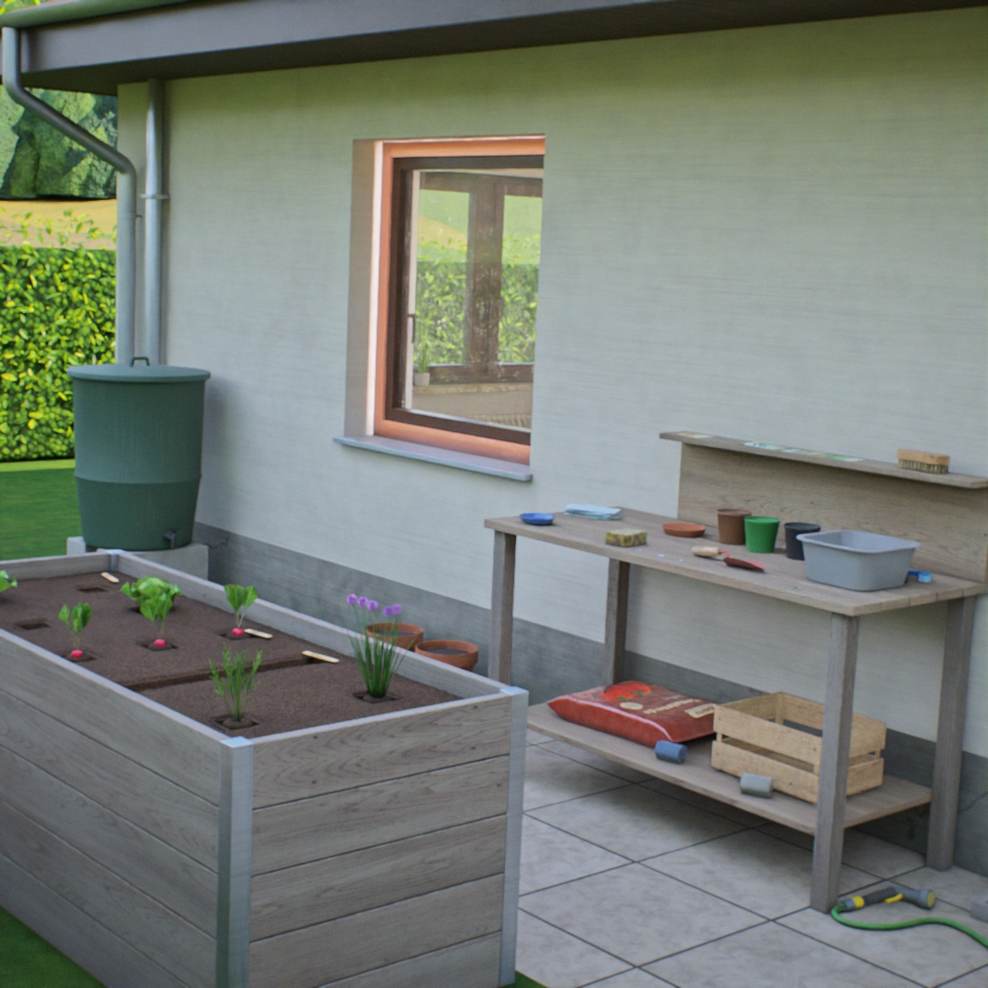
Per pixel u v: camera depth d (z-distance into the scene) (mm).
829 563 4584
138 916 3740
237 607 4560
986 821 4821
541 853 4865
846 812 4665
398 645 6513
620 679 5874
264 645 4462
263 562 7694
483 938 3917
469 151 6626
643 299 5737
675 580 5705
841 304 5099
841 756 4452
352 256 7042
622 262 5803
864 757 4918
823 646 5235
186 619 4723
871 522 5016
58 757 4002
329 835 3574
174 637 4509
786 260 5251
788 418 5284
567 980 4031
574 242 5980
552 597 6190
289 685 4077
